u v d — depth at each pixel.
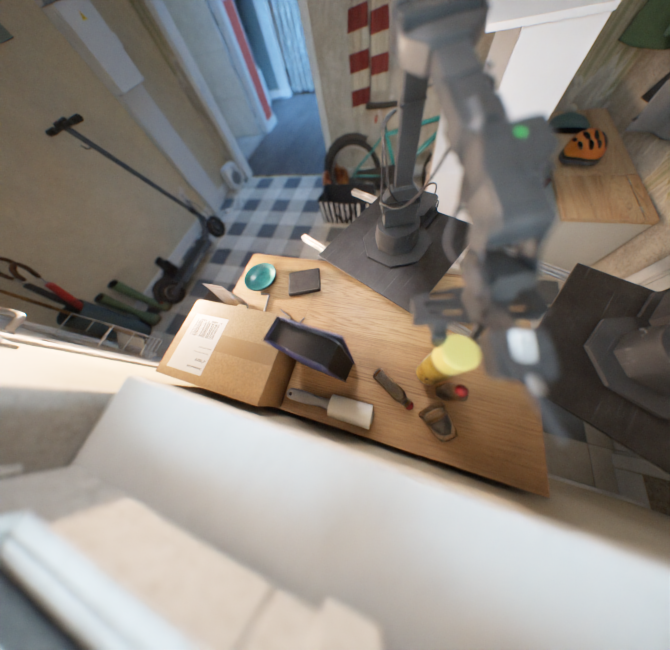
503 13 0.599
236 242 2.138
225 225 2.298
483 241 0.178
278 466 0.226
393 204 0.536
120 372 0.477
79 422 0.275
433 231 0.650
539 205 0.161
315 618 0.157
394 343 0.546
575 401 0.405
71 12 1.221
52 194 1.340
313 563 0.188
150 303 1.842
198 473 0.237
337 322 0.602
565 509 0.386
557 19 0.551
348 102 1.708
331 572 0.183
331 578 0.182
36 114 1.237
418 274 0.593
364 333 0.573
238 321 0.521
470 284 0.209
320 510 0.203
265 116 2.993
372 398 0.498
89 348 0.797
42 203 1.309
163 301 1.774
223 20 2.203
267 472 0.225
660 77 1.057
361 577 0.179
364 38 1.344
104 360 0.593
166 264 1.915
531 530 0.173
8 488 0.192
